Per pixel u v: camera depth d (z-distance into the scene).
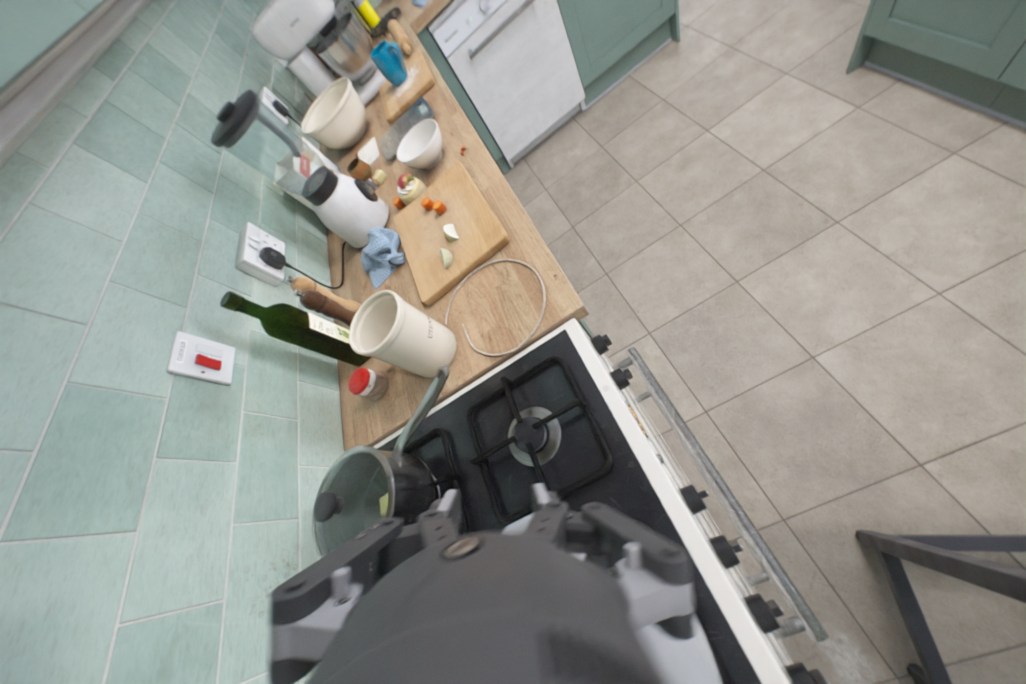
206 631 0.421
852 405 1.069
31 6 0.320
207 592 0.440
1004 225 1.047
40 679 0.316
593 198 1.849
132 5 0.516
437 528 0.130
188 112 0.891
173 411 0.514
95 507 0.399
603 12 1.718
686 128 1.721
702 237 1.486
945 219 1.118
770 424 1.149
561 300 0.610
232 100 1.094
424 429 0.668
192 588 0.431
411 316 0.585
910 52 1.259
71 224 0.531
